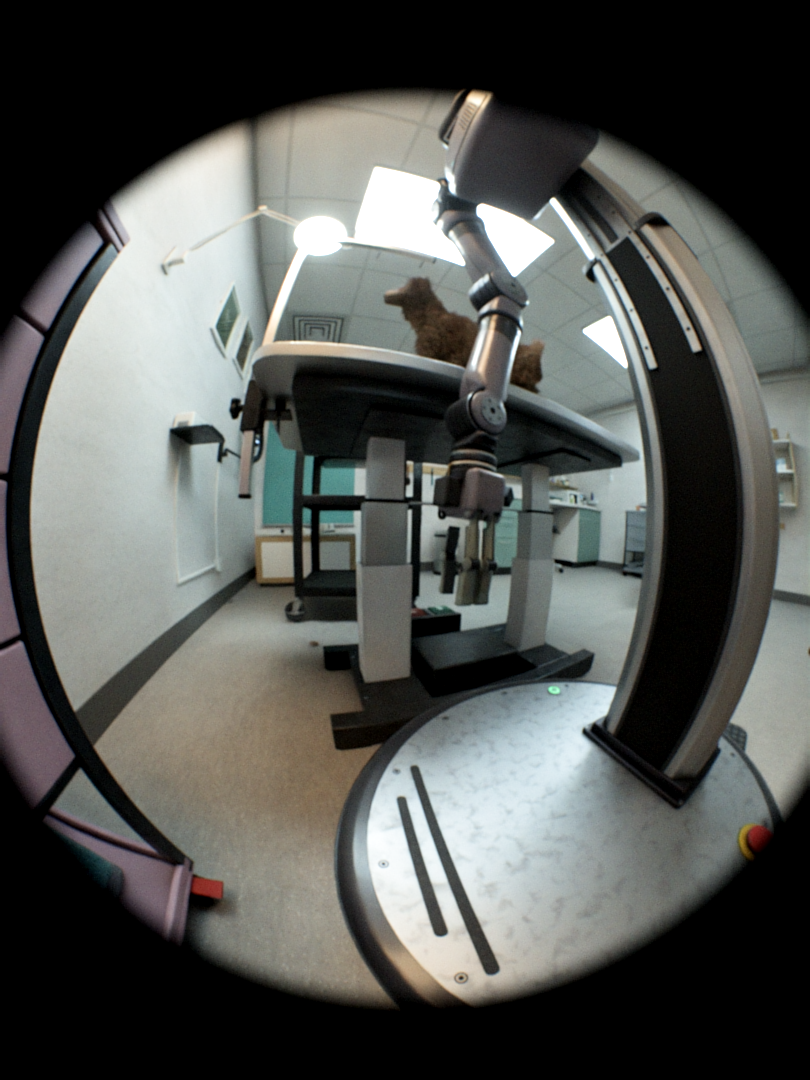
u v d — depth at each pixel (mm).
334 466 1784
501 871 90
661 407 161
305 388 395
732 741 101
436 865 105
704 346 85
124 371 343
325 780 400
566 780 177
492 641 885
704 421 117
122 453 454
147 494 637
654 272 87
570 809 138
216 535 1372
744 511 93
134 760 240
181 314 490
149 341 395
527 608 868
